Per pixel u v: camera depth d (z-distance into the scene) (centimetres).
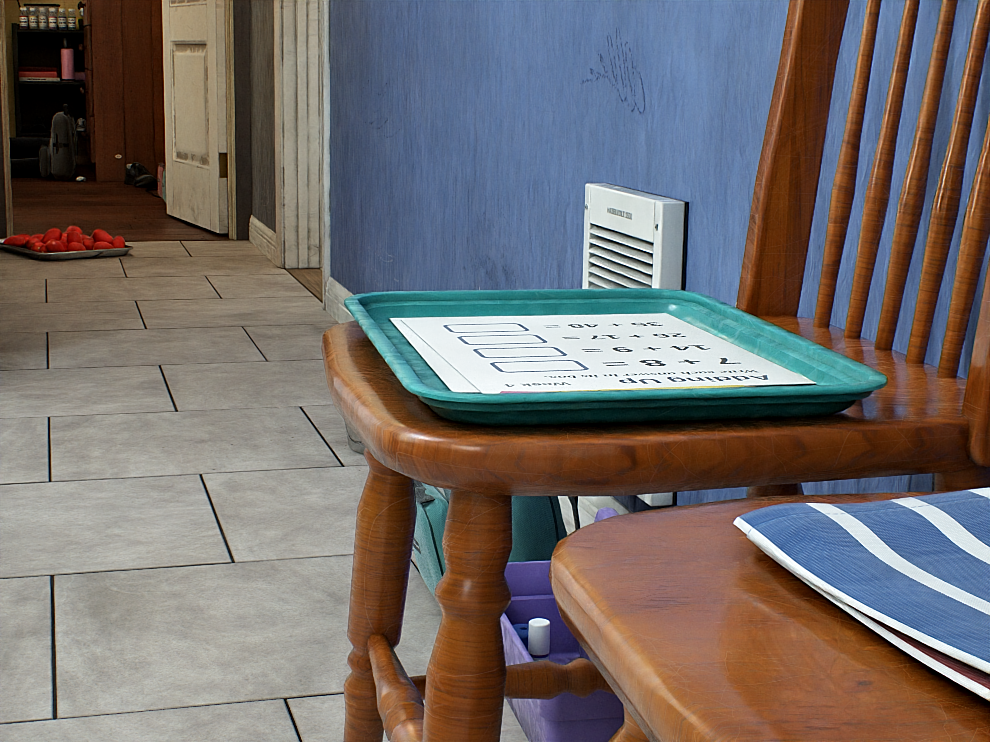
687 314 125.2
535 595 176.4
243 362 344.1
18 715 159.7
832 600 60.7
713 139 174.0
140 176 784.6
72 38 889.4
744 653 55.9
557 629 176.7
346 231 389.9
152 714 160.5
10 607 190.5
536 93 235.8
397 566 124.4
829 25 125.8
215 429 282.5
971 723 50.9
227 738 155.2
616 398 87.9
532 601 175.8
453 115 284.1
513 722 160.1
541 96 233.5
